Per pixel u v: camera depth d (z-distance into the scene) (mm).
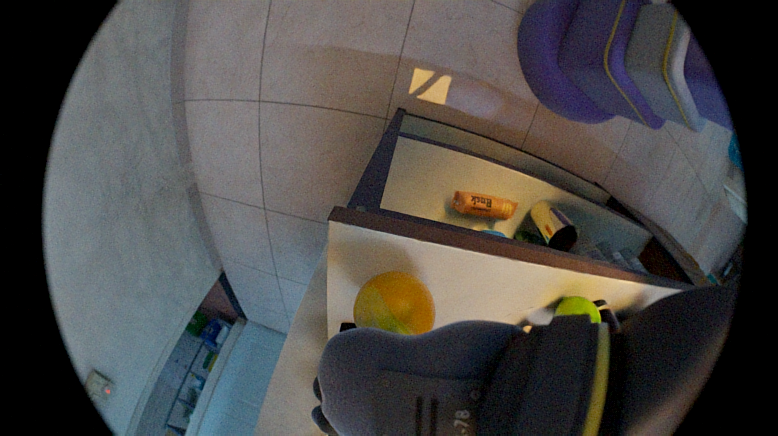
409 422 57
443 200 544
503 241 217
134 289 654
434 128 763
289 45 700
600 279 188
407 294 148
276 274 1521
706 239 962
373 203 219
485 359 59
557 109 669
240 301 1874
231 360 1665
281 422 310
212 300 2009
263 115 879
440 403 55
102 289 430
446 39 671
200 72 726
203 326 2292
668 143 666
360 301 159
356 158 986
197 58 679
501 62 693
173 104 733
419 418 56
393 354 72
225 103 836
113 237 518
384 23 651
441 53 706
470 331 69
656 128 342
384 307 144
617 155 807
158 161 758
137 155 604
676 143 642
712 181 635
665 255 457
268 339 2007
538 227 486
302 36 680
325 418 77
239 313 2045
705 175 645
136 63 397
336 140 942
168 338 892
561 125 794
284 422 312
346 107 857
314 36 682
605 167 859
